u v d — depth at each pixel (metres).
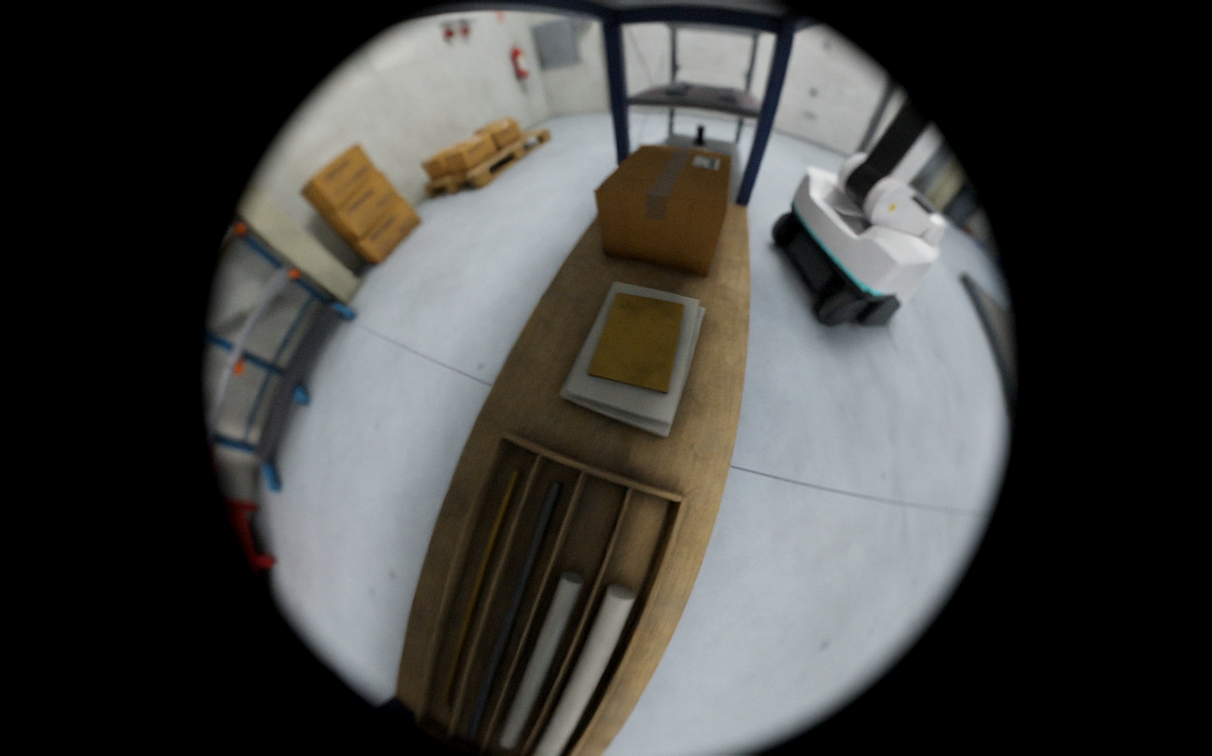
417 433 0.682
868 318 0.574
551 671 0.248
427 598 0.312
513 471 0.416
